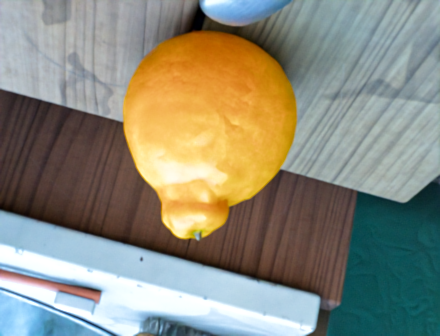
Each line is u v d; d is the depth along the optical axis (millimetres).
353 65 303
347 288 1773
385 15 269
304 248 500
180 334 532
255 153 276
